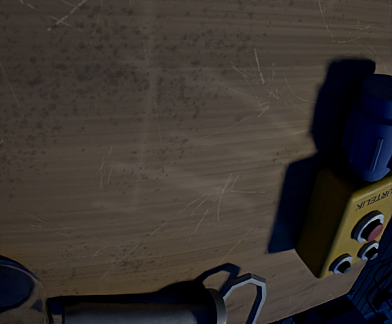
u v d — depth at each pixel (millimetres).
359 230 257
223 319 257
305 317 2102
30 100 193
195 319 261
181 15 201
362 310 2423
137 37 198
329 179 263
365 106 240
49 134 203
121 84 205
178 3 198
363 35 246
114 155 219
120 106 209
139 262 258
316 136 265
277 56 229
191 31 206
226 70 221
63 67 192
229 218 268
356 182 254
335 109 261
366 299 2293
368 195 249
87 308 245
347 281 381
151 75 208
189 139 231
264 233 288
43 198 216
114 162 221
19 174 206
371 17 243
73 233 231
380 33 251
